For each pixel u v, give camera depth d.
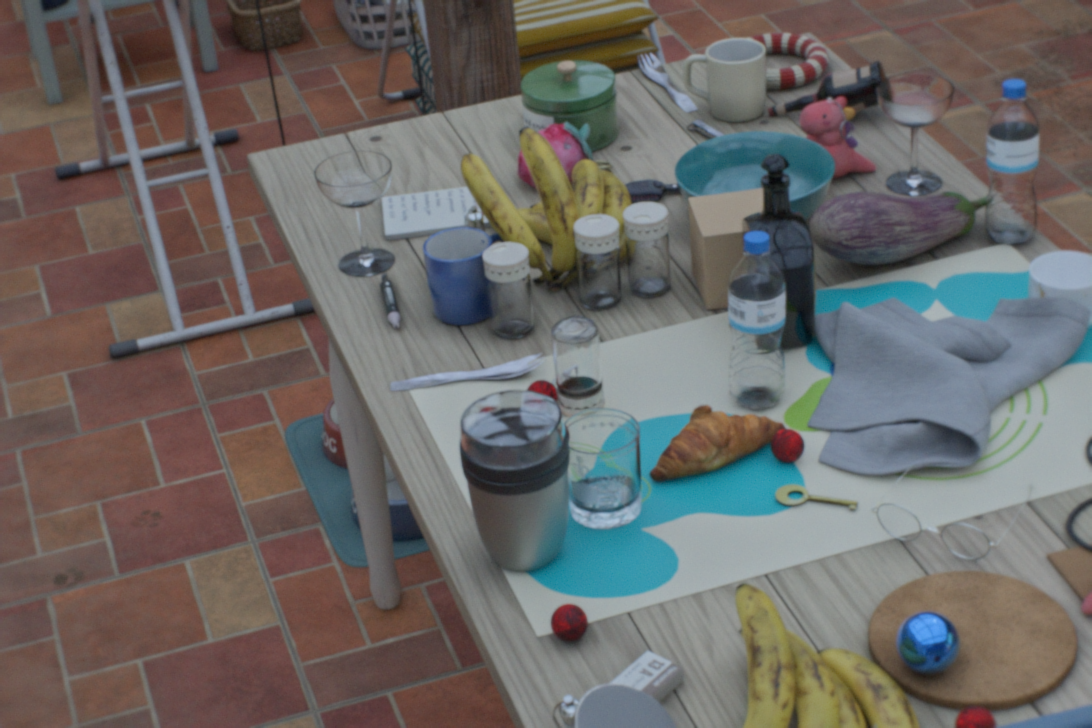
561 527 2.092
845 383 2.346
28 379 3.972
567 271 2.618
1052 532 2.102
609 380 2.399
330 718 3.100
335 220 2.781
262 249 4.324
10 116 4.975
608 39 4.236
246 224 4.421
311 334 4.024
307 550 3.450
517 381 2.414
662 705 1.935
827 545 2.112
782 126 2.903
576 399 2.329
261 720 3.109
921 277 2.533
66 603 3.384
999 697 1.889
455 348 2.487
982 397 2.253
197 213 4.481
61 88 5.087
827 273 2.561
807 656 1.866
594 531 2.163
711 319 2.492
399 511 3.424
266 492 3.597
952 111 4.590
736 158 2.735
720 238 2.461
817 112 2.718
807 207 2.594
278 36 5.228
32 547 3.520
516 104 3.032
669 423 2.317
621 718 1.875
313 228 2.767
